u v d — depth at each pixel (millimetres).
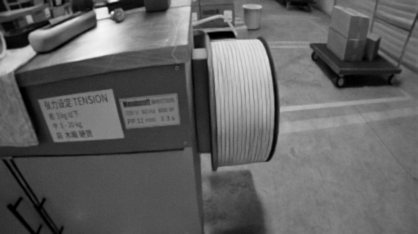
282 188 1058
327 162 1158
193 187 535
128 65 363
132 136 451
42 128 423
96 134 441
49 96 389
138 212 572
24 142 396
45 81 357
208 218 959
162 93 410
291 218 925
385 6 2429
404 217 825
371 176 1036
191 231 628
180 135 458
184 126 448
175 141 464
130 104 415
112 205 554
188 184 528
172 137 459
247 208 988
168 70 390
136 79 392
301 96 1699
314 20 3668
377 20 2602
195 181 526
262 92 603
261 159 701
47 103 395
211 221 946
